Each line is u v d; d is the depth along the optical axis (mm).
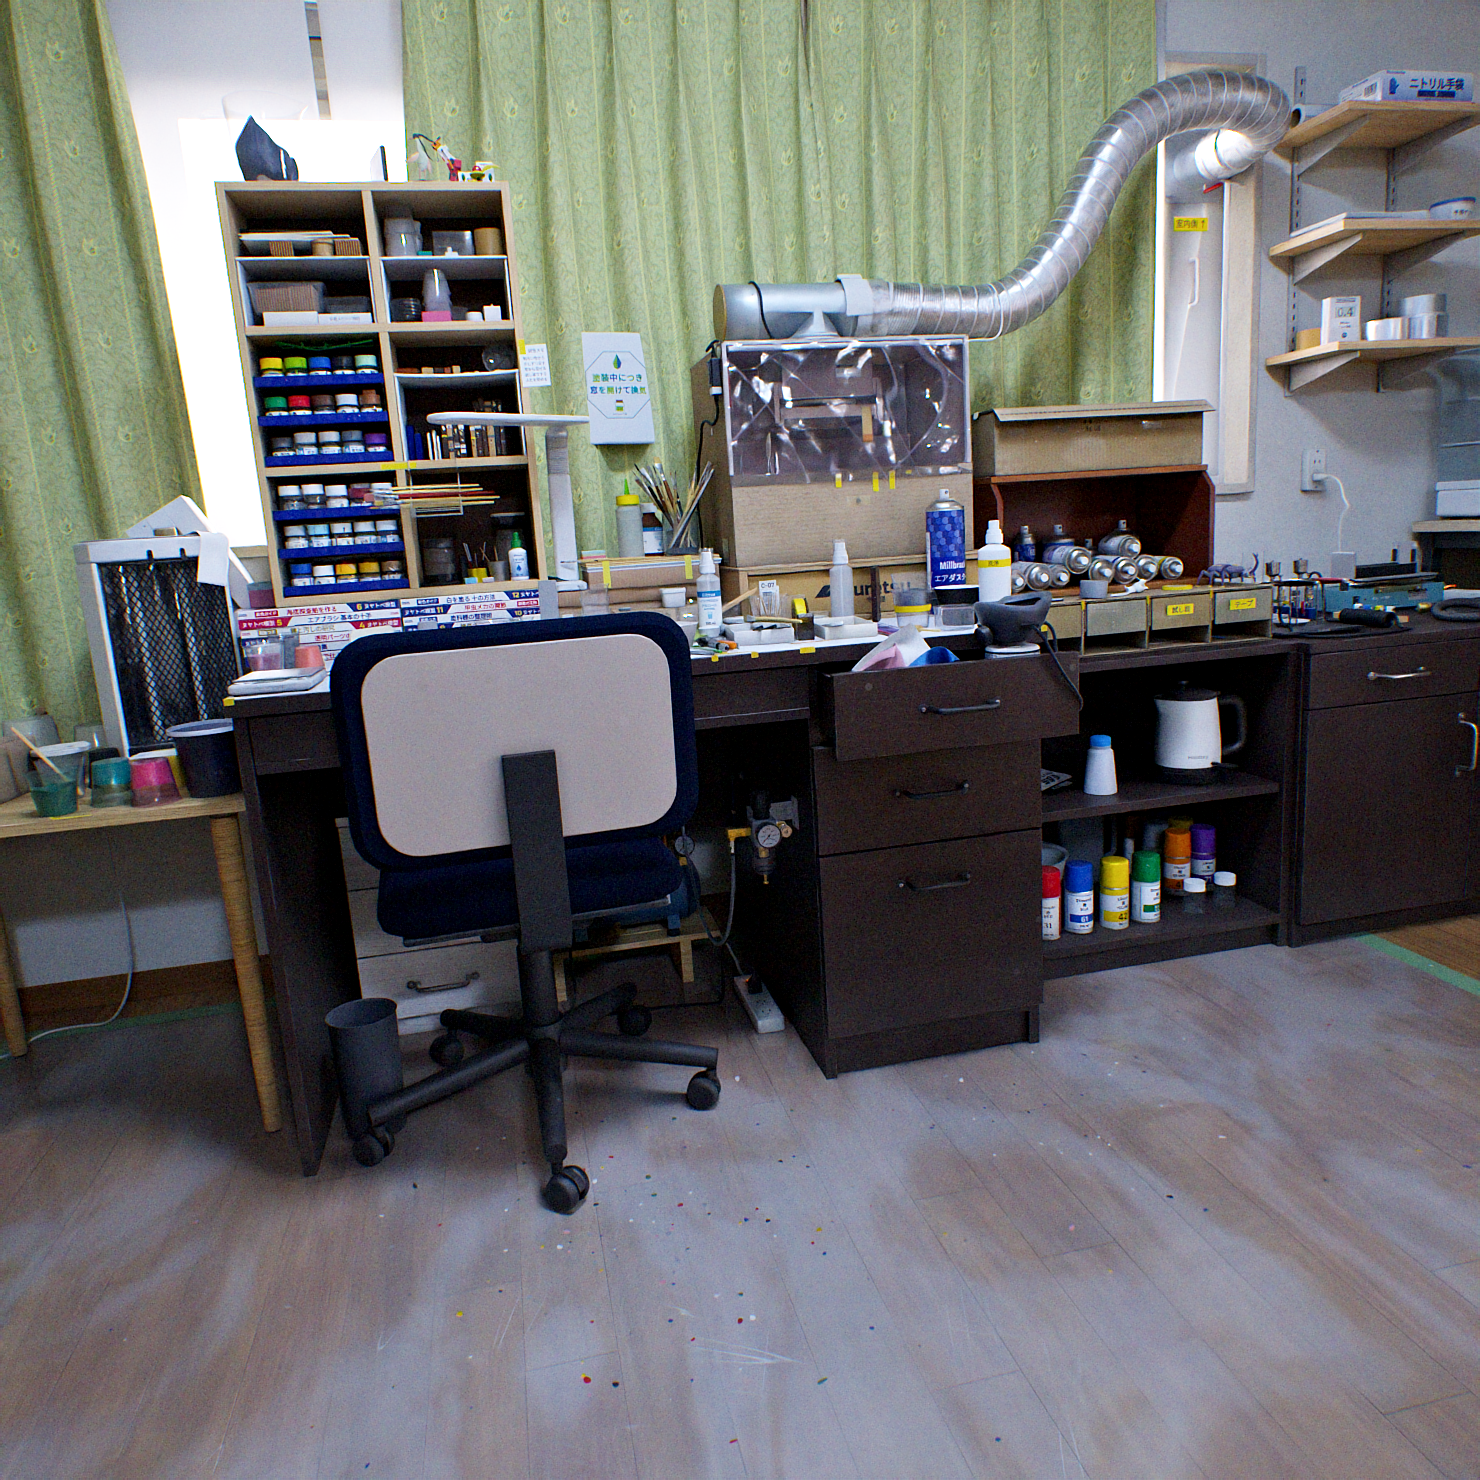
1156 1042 1795
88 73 1898
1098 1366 1132
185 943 2245
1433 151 2548
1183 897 2245
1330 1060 1704
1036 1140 1541
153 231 1926
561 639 1337
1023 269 2060
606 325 2165
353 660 1272
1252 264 2489
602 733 1374
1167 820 2393
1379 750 2068
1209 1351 1142
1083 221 2057
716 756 2248
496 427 1889
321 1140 1621
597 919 2080
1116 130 2061
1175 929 2083
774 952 2025
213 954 2261
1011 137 2275
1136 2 2266
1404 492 2695
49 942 2186
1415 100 2268
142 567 1781
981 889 1725
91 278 1923
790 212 2211
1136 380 2387
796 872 1795
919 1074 1742
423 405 1945
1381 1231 1308
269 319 1734
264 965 2280
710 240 2168
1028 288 2046
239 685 1430
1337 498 2657
